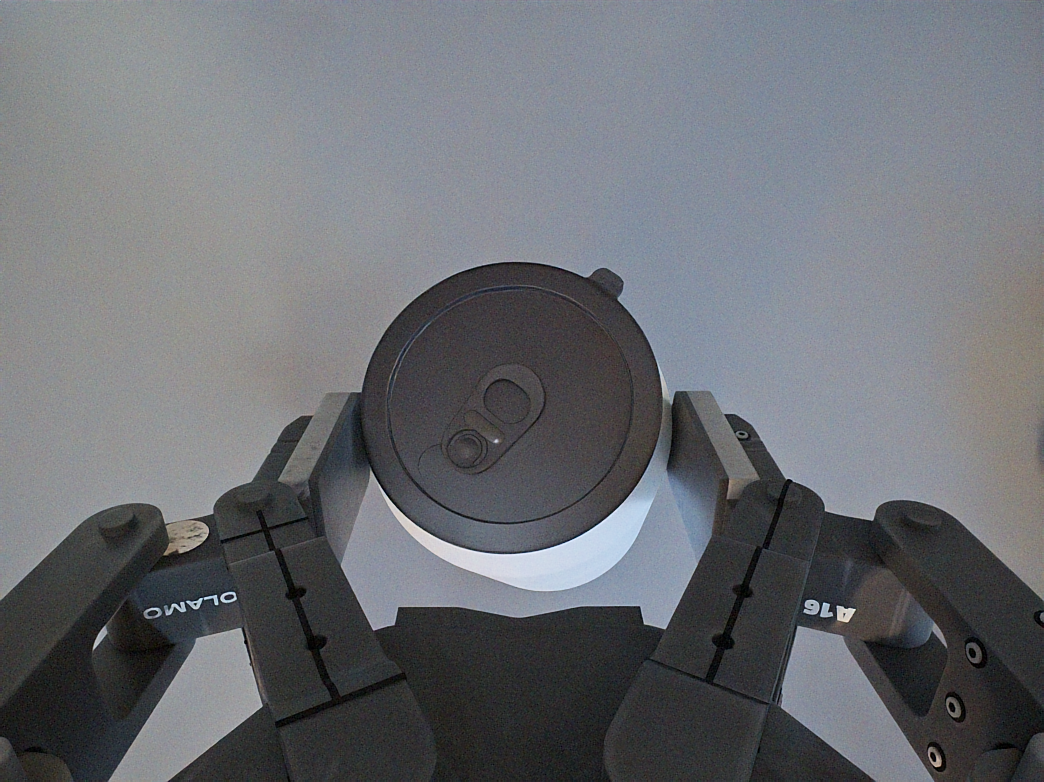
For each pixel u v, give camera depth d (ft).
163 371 0.889
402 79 0.976
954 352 0.787
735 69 0.922
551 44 0.965
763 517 0.345
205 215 0.949
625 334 0.458
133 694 0.330
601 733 0.240
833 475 0.764
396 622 0.292
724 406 0.798
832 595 0.352
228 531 0.337
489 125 0.939
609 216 0.882
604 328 0.466
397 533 0.798
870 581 0.341
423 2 1.011
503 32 0.980
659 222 0.872
